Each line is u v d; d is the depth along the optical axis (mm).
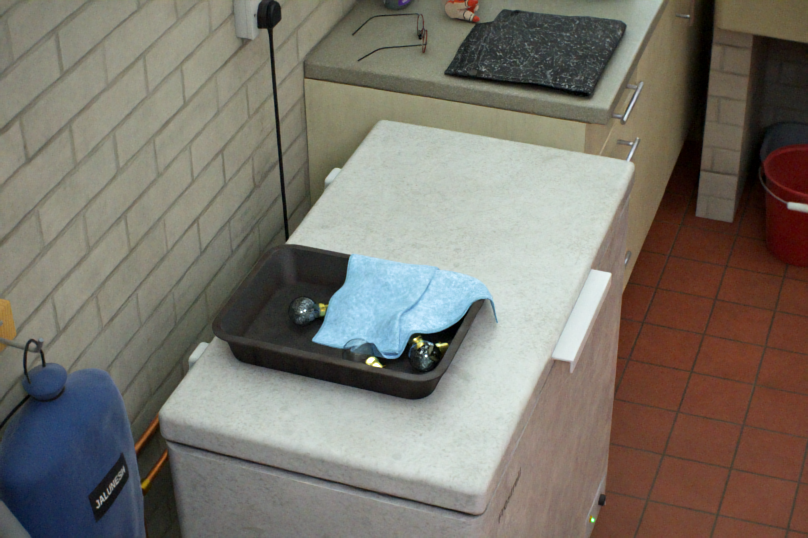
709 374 3570
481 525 2104
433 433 2139
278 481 2173
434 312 2306
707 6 4137
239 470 2189
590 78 2835
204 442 2182
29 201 2110
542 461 2423
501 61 2887
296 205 3079
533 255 2492
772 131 4239
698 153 4396
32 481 2012
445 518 2096
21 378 2175
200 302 2724
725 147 3976
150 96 2397
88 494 2105
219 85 2631
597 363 2750
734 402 3484
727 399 3493
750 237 4037
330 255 2397
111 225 2354
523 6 3145
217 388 2227
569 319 2381
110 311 2403
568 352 2313
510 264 2473
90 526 2120
